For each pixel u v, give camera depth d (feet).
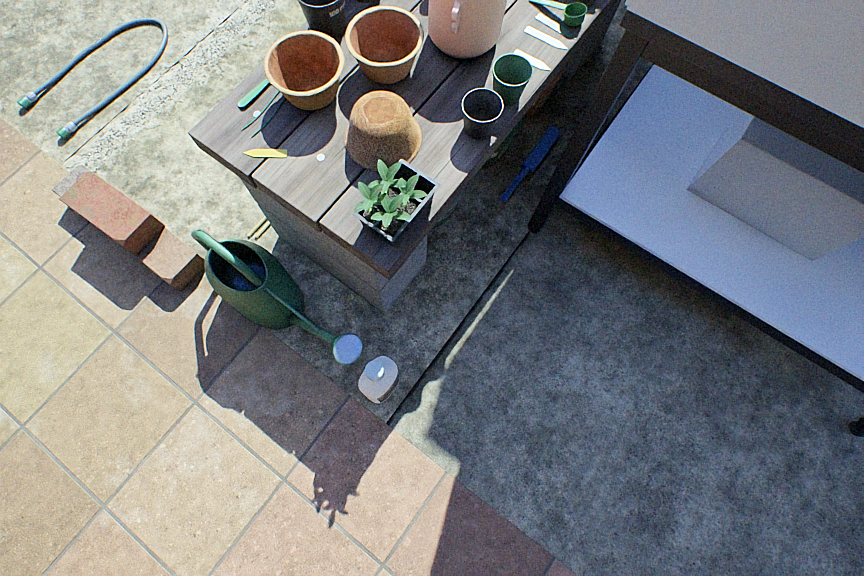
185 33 5.568
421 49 3.238
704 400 3.933
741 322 4.141
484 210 4.495
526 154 4.687
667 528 3.633
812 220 3.234
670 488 3.722
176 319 4.172
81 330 4.144
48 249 4.387
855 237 3.139
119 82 5.349
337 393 3.965
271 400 3.949
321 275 4.296
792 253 3.527
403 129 2.764
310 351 4.077
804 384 3.971
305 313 4.184
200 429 3.879
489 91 2.866
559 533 3.625
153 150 4.720
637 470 3.765
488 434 3.856
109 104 5.255
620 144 3.832
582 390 3.963
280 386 3.985
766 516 3.656
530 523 3.648
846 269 3.485
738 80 2.139
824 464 3.773
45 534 3.638
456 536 3.622
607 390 3.962
